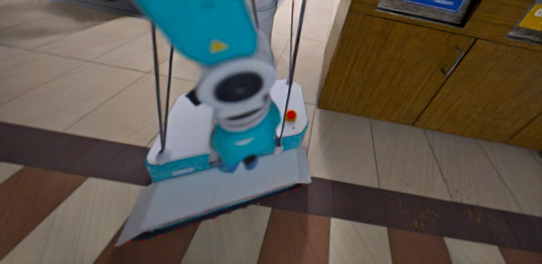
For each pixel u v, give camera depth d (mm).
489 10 611
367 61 734
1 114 676
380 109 852
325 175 710
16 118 674
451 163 851
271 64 173
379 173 754
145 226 445
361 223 610
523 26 653
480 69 718
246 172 577
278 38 1476
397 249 574
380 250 565
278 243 536
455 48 683
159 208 475
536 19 639
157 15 114
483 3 601
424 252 580
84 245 470
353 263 531
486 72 723
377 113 865
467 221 671
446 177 792
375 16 650
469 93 776
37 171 567
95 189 558
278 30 1585
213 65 148
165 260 474
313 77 1166
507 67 707
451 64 716
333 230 582
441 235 624
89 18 1236
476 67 715
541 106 785
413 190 724
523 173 878
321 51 1436
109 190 562
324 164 743
